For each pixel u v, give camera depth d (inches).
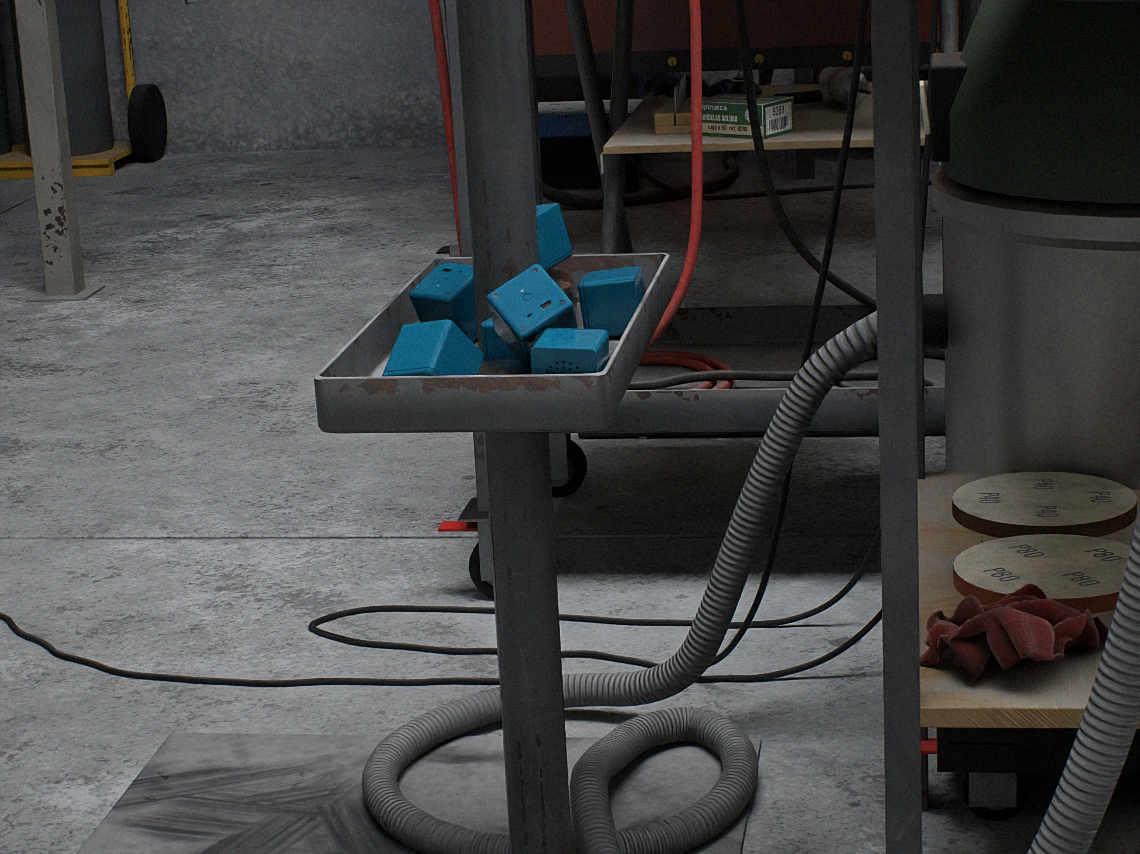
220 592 111.89
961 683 63.34
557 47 173.09
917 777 62.38
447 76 106.20
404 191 218.25
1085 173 76.87
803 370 86.76
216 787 89.40
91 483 130.80
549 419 62.13
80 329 168.91
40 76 175.48
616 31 146.18
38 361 159.96
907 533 60.61
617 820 84.79
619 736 87.74
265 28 243.65
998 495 77.40
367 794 85.80
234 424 141.37
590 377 61.65
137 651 104.75
